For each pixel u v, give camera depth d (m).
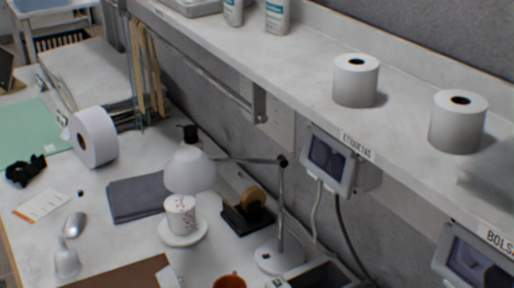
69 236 1.521
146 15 2.297
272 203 1.653
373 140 0.772
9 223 1.594
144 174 1.800
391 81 0.940
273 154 1.641
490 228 0.609
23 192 1.725
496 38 0.876
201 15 1.254
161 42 1.486
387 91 0.907
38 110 2.200
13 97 2.317
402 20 1.042
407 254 1.216
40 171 1.827
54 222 1.594
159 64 2.318
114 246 1.500
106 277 1.395
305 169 1.502
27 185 1.758
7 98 2.310
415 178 0.694
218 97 1.880
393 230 1.237
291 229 1.548
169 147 1.944
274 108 1.555
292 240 1.482
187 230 1.495
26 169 1.768
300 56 1.045
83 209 1.645
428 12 0.982
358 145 0.777
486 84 0.831
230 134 1.875
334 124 0.816
